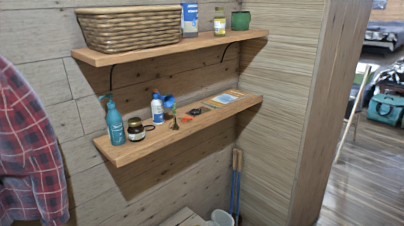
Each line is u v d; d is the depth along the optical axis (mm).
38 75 709
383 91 3401
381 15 7972
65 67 751
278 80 1176
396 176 2242
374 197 2015
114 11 612
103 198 989
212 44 868
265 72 1218
